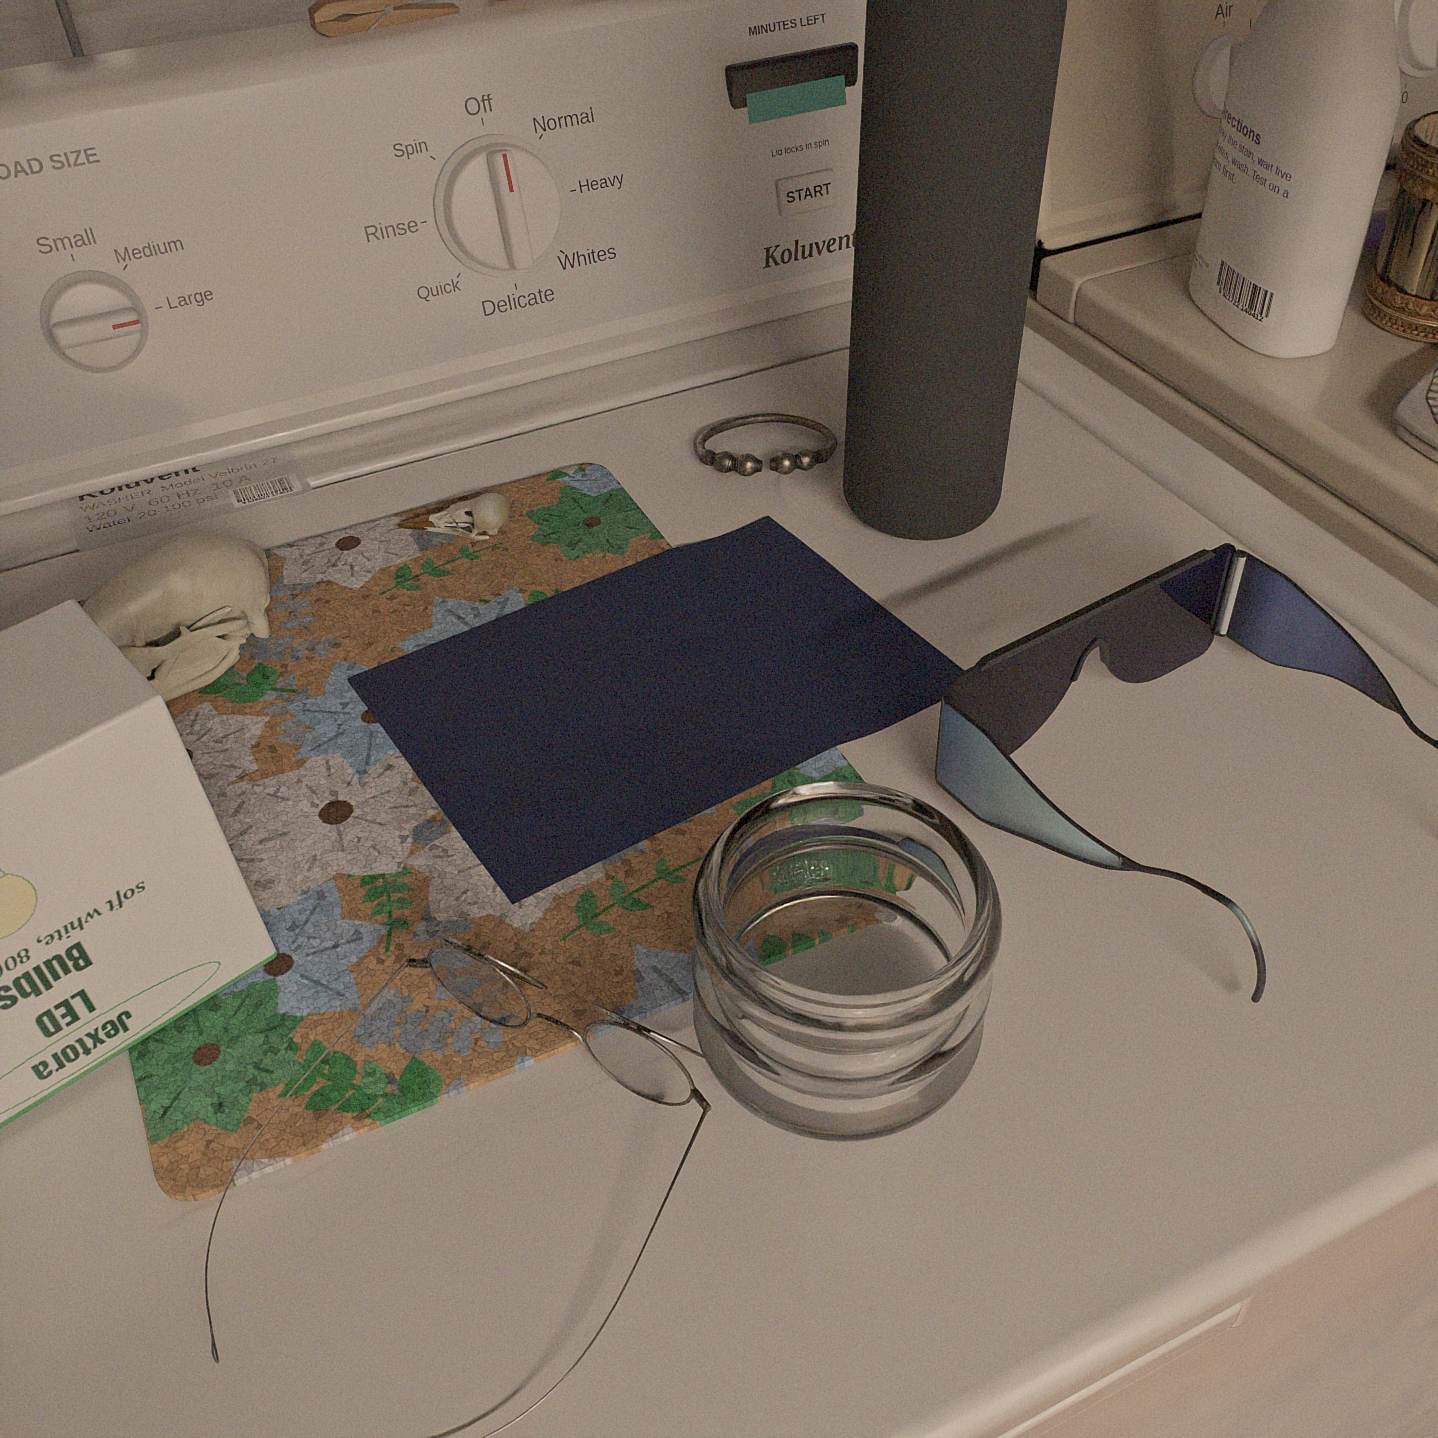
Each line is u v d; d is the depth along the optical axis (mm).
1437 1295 554
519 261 720
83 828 397
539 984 434
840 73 779
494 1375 372
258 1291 392
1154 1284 386
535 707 565
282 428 726
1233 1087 431
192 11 813
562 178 740
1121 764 537
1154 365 809
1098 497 672
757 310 810
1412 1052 438
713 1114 429
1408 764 532
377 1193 413
